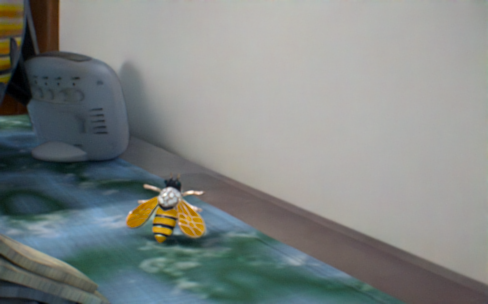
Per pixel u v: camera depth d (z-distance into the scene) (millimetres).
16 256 223
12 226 368
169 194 341
